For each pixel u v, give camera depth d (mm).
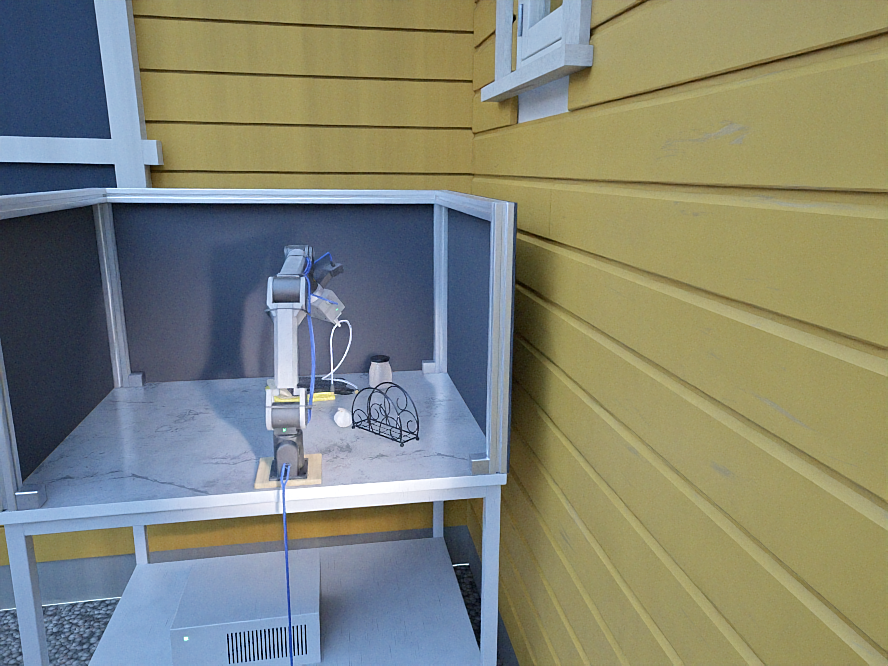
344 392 2043
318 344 2216
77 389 1802
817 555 685
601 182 1211
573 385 1380
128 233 2039
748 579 801
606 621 1239
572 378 1372
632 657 1134
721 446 845
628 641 1147
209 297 2122
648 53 1005
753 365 775
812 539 691
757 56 753
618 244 1127
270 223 2100
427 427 1792
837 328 646
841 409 645
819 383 672
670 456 975
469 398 1914
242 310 2148
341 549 2328
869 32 602
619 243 1123
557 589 1517
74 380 1784
